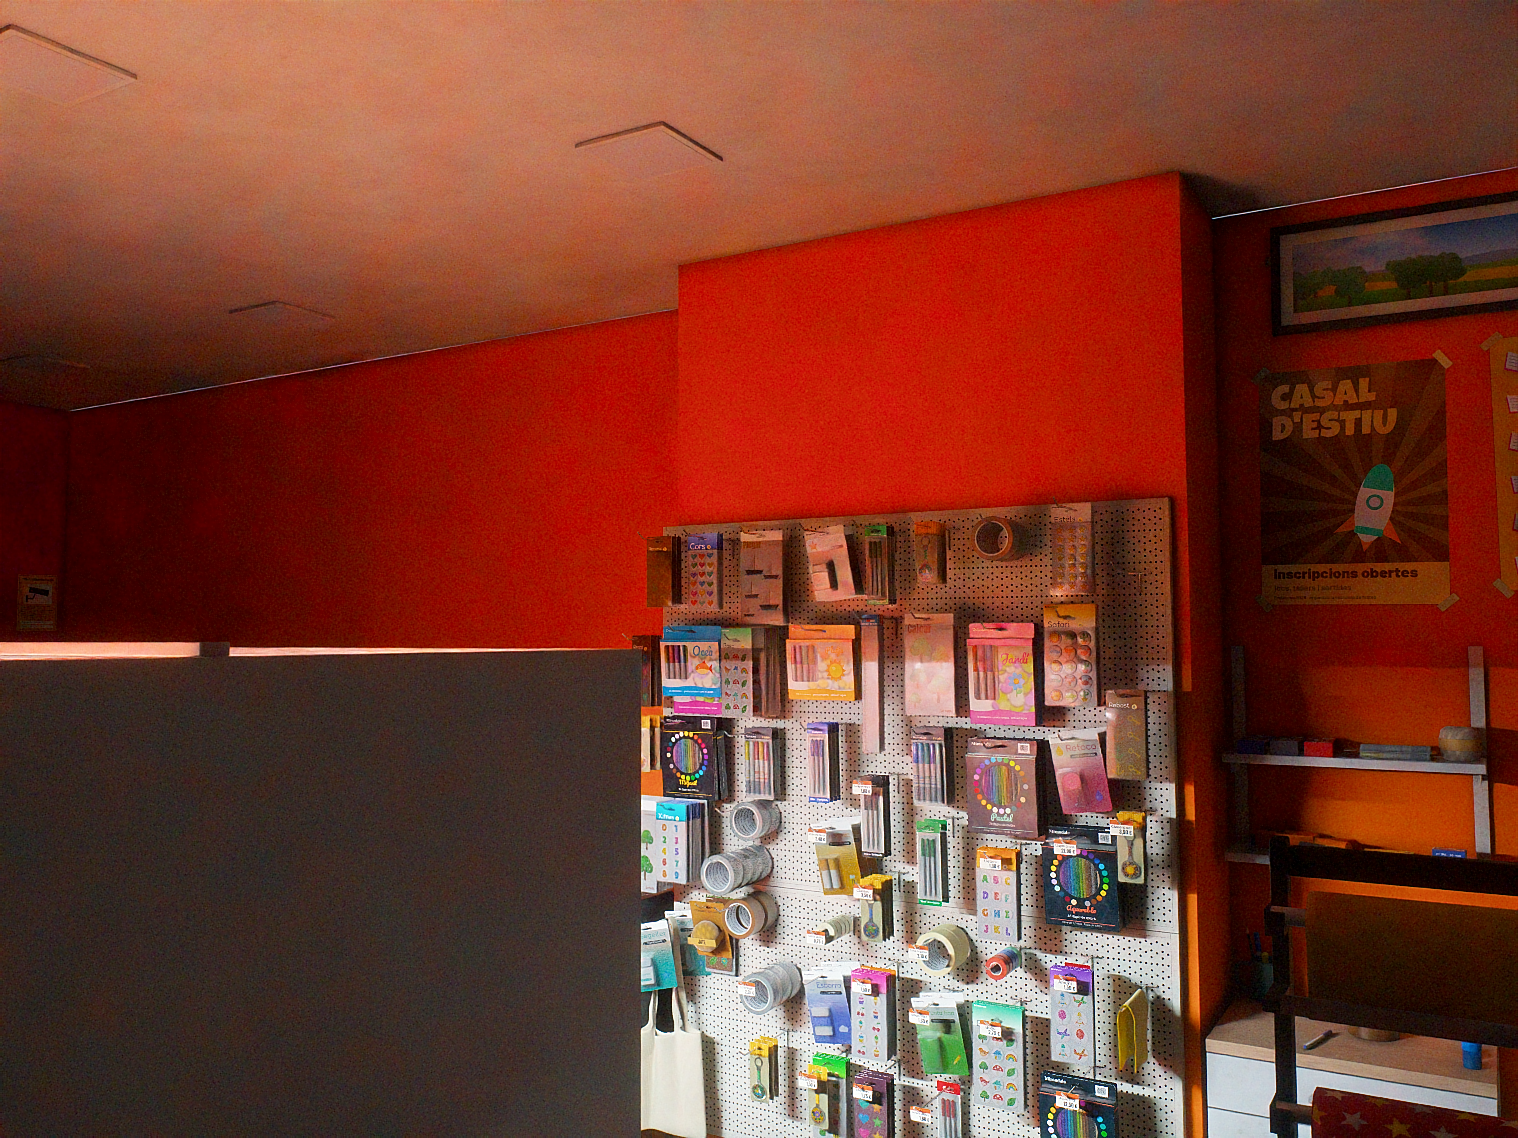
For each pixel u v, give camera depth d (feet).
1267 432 10.404
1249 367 10.508
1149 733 9.412
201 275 12.297
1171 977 9.242
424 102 8.329
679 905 11.534
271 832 4.527
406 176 9.669
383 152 9.187
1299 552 10.230
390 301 13.282
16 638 18.830
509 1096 5.475
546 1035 5.683
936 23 7.279
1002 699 9.605
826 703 10.845
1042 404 10.073
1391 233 9.969
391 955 4.962
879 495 10.789
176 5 7.035
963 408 10.425
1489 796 9.458
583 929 5.920
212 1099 4.295
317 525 16.482
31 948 3.812
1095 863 9.195
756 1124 10.999
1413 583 9.789
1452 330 9.740
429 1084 5.100
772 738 10.952
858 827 10.309
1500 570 9.494
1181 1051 9.181
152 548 18.332
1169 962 9.254
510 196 10.119
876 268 10.913
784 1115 10.859
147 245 11.348
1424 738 9.701
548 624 14.344
